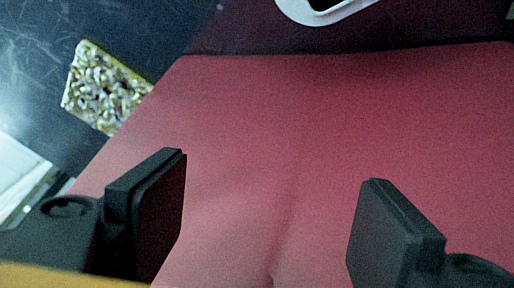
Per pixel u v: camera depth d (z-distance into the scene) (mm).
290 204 152
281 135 191
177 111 228
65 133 432
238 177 170
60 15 304
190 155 191
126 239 70
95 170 195
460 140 159
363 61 238
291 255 132
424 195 140
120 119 374
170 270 137
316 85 227
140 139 211
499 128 159
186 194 167
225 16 265
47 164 1627
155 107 237
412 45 245
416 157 157
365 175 156
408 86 202
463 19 223
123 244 69
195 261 138
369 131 179
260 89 233
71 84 353
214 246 142
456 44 229
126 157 199
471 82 192
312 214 145
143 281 79
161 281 133
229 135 199
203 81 254
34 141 466
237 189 163
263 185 163
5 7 313
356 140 175
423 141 164
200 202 160
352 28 247
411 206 80
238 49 283
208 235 148
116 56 322
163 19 281
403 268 68
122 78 328
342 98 208
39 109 411
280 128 196
